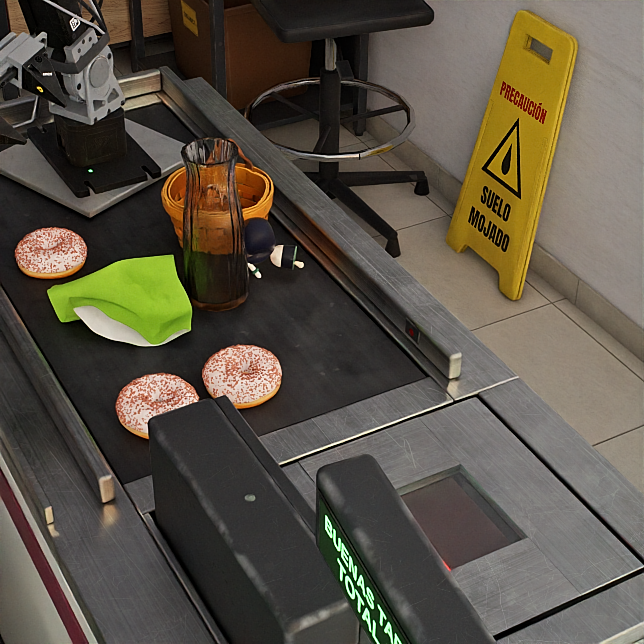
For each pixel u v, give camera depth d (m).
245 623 1.100
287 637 1.012
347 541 0.813
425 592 0.761
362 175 3.354
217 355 1.442
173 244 1.685
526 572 1.226
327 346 1.512
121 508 1.288
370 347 1.512
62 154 1.824
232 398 1.403
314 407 1.423
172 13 3.693
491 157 3.043
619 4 2.616
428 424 1.397
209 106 1.994
